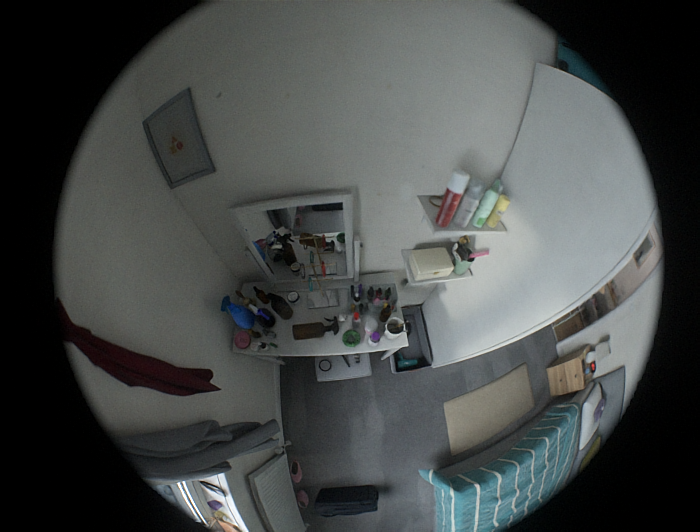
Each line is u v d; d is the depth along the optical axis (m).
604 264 0.176
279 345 0.820
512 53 0.155
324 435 1.068
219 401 0.565
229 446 0.361
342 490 0.692
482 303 0.781
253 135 0.413
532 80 0.208
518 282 0.548
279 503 0.378
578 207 0.252
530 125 0.329
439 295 1.254
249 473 0.444
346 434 1.082
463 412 1.123
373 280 1.041
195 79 0.193
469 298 0.893
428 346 1.365
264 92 0.315
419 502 0.579
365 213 0.728
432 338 1.372
